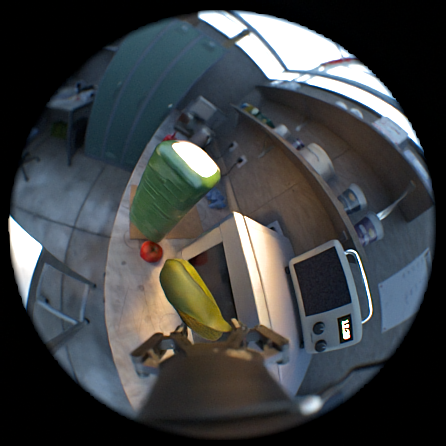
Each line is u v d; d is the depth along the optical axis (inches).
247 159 31.95
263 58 27.40
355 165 12.27
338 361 6.40
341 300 6.03
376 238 7.12
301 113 20.66
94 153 34.36
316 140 18.12
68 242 21.43
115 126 29.84
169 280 5.87
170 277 5.95
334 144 15.18
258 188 27.30
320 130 17.32
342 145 13.91
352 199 9.60
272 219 23.28
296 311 9.34
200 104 25.96
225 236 9.23
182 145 7.20
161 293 11.72
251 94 39.79
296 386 3.79
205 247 10.64
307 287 8.65
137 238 12.47
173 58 15.13
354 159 12.32
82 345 10.07
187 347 2.76
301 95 14.00
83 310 14.43
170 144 6.32
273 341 2.99
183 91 27.92
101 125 26.01
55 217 18.57
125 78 15.15
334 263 7.55
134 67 12.94
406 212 4.63
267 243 10.85
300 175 20.38
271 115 28.44
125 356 5.25
